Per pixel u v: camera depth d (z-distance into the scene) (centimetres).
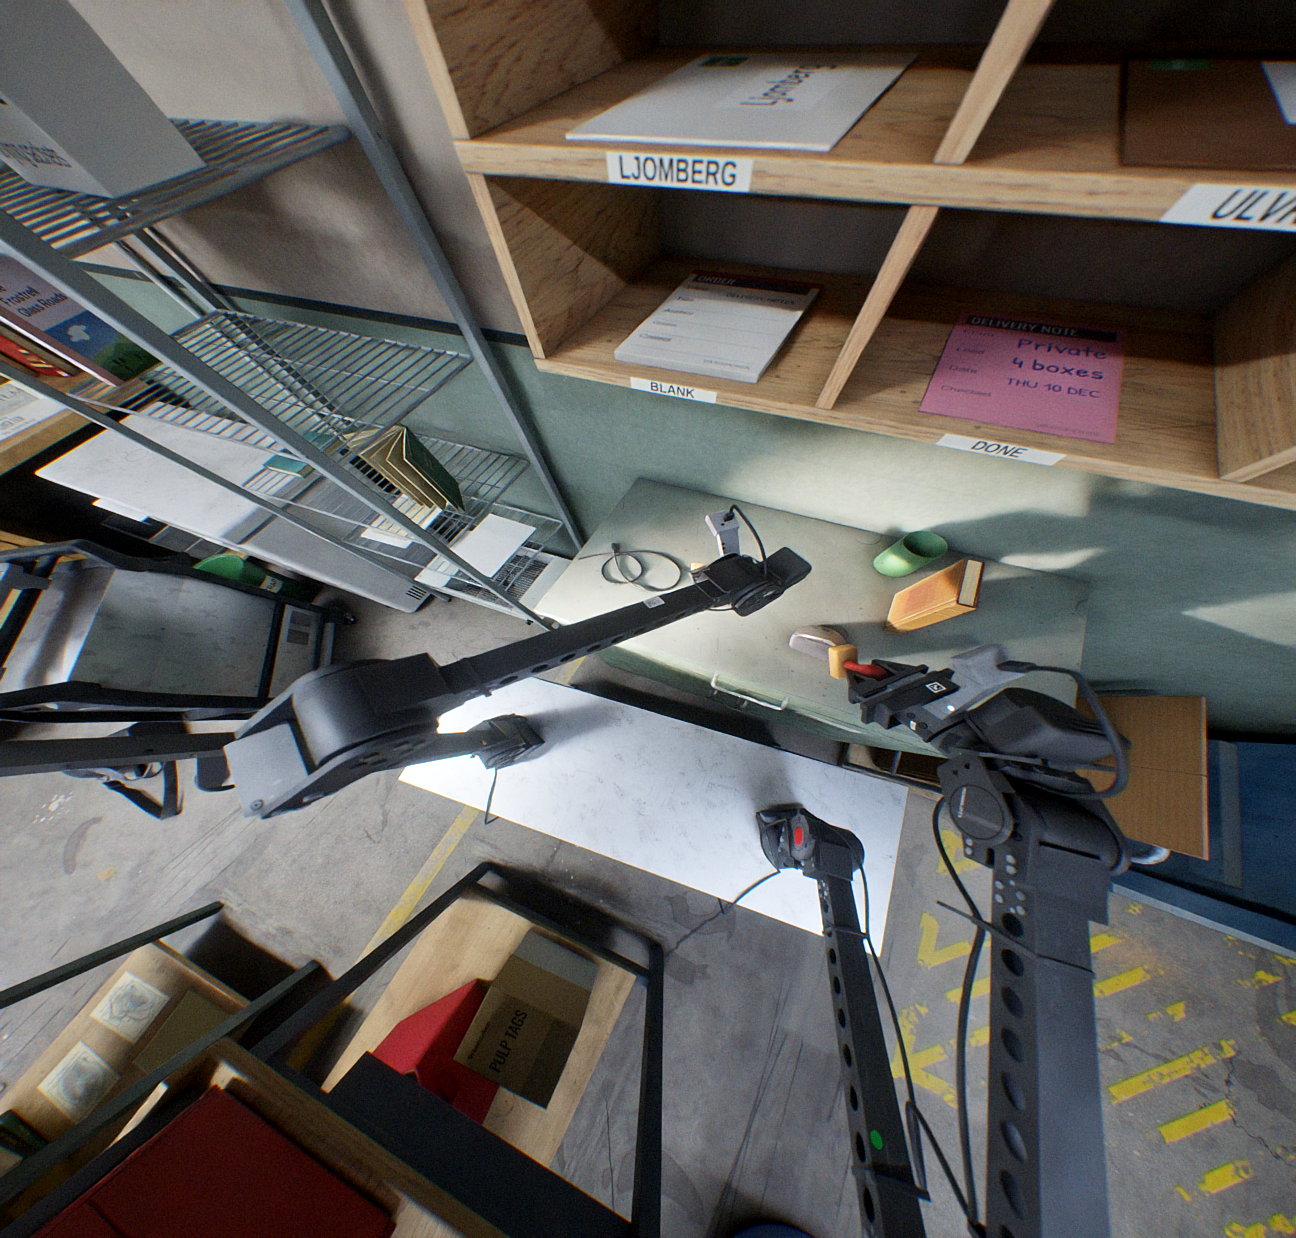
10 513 154.4
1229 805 88.1
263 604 139.4
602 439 77.9
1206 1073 103.4
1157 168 15.4
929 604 56.1
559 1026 83.9
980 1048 107.7
